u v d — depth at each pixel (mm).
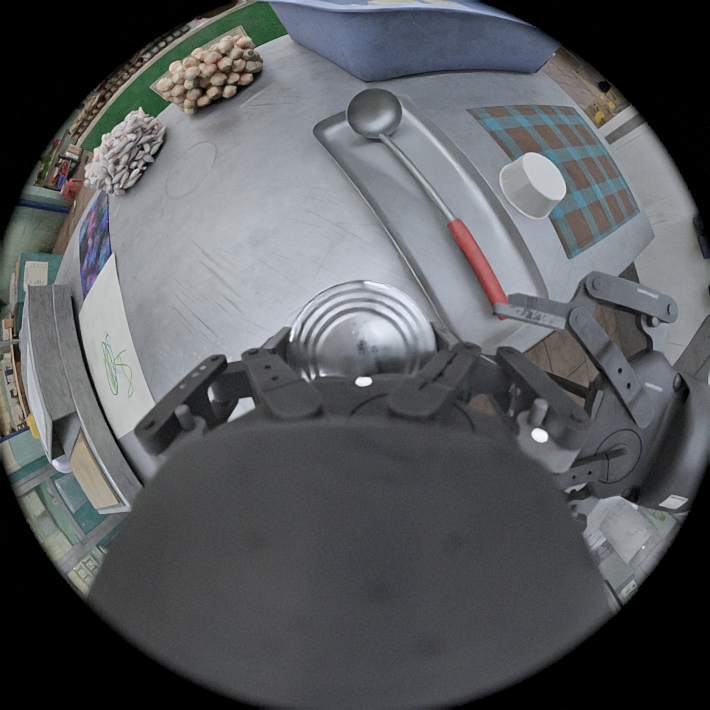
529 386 66
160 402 63
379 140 186
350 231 207
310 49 151
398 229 201
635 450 51
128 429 275
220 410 93
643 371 51
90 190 1099
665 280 410
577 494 80
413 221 198
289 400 53
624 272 716
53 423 257
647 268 520
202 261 222
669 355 490
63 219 1179
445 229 197
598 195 160
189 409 68
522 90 140
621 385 58
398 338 117
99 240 229
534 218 183
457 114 170
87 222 227
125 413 270
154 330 241
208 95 151
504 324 203
